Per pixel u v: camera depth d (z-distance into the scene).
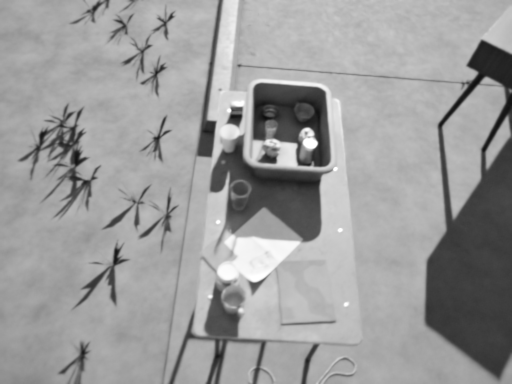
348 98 3.361
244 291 1.593
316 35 3.770
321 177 1.977
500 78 2.685
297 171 1.849
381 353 2.302
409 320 2.412
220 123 2.149
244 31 3.733
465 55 3.755
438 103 3.398
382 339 2.344
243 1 3.975
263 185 1.959
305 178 1.949
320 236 1.833
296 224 1.858
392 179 2.952
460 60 3.713
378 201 2.843
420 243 2.690
